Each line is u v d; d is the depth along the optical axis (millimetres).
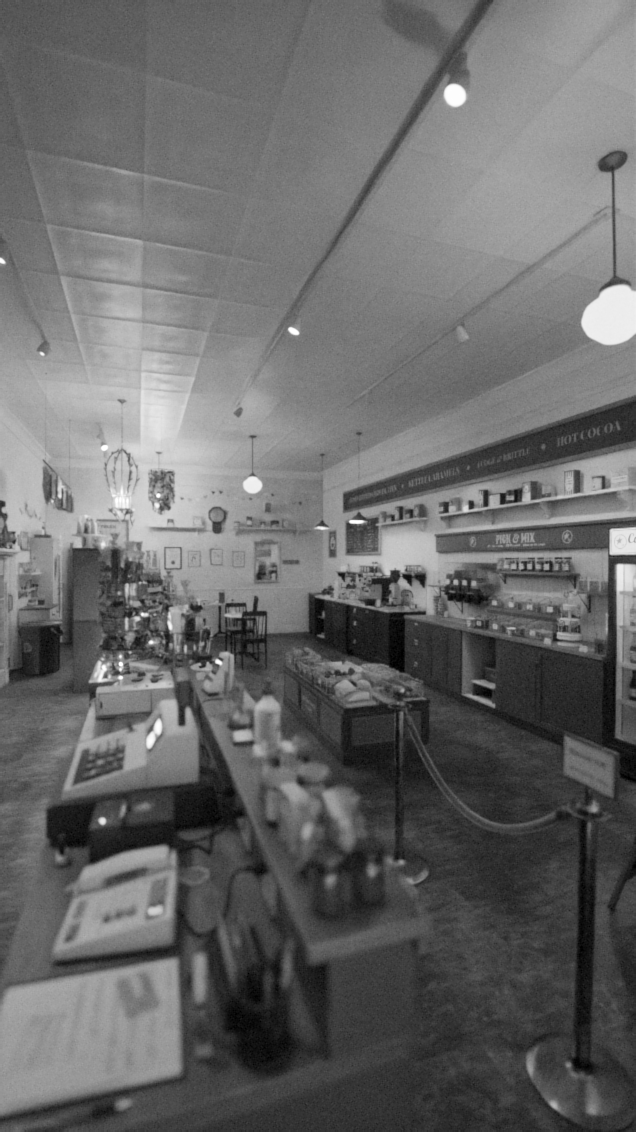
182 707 1361
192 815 1363
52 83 2068
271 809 1018
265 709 1419
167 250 3248
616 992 1870
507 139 2360
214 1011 794
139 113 2220
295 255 3314
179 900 1062
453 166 2536
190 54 1955
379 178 2578
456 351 4835
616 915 2292
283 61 1985
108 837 1140
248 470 11118
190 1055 719
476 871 2644
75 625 6187
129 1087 669
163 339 4580
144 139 2358
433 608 7079
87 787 1302
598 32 1851
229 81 2073
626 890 2469
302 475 11557
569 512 4995
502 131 2313
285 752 1227
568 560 4896
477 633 5483
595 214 2868
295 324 3987
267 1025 697
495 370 5328
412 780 3764
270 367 5268
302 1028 764
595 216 2871
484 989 1897
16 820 3147
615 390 4491
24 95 2121
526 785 3666
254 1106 675
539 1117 1436
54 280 3591
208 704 1903
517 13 1786
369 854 783
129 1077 670
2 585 6541
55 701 5841
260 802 1130
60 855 1190
